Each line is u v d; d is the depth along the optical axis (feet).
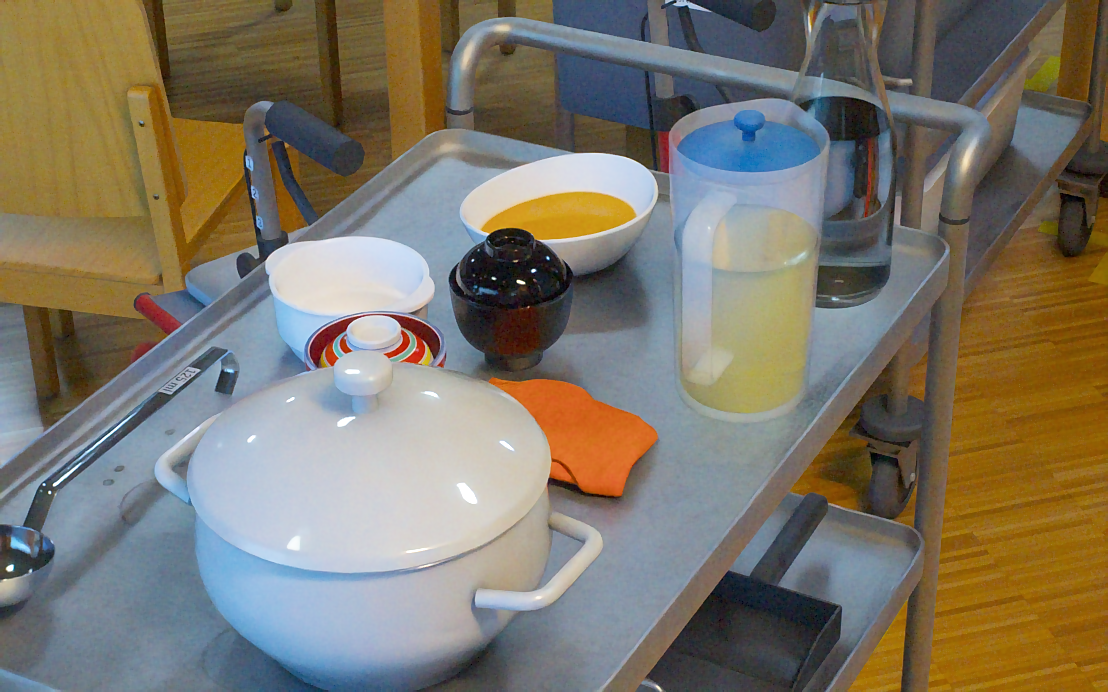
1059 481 10.161
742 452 5.427
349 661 4.500
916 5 8.571
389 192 6.598
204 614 4.940
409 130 9.927
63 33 8.223
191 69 14.106
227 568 4.529
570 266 6.039
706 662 6.256
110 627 4.908
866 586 6.566
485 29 6.814
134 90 8.313
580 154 6.371
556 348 5.848
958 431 10.517
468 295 5.611
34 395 10.940
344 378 4.527
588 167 6.378
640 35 8.509
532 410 5.550
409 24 9.651
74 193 8.695
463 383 4.775
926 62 8.658
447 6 14.058
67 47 8.262
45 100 8.423
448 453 4.526
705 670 6.234
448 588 4.455
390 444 4.521
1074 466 10.258
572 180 6.383
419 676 4.624
